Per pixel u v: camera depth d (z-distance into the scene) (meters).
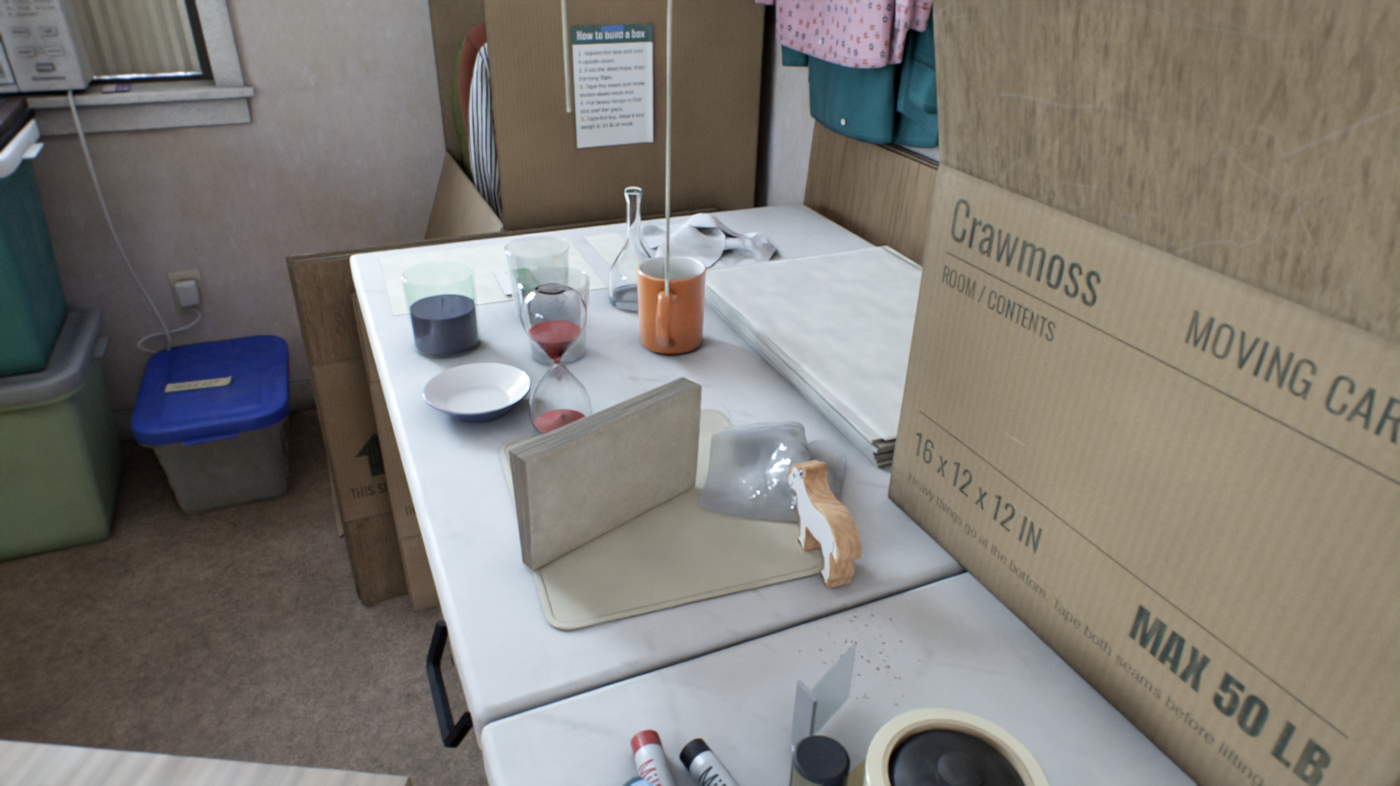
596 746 0.560
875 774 0.484
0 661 1.568
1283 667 0.476
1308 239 0.414
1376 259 0.389
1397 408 0.401
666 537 0.739
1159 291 0.502
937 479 0.726
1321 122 0.387
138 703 1.495
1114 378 0.543
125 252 2.013
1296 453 0.448
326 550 1.850
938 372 0.698
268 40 1.938
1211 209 0.455
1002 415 0.641
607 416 0.701
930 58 1.240
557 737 0.565
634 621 0.657
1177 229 0.480
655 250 1.341
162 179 1.977
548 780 0.538
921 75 1.259
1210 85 0.427
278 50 1.954
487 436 0.874
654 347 1.034
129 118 1.889
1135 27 0.453
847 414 0.872
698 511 0.771
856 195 1.519
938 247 0.669
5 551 1.782
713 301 1.144
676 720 0.579
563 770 0.544
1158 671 0.554
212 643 1.617
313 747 1.427
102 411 1.924
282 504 1.984
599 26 1.567
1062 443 0.593
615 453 0.707
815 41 1.397
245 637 1.632
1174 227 0.481
